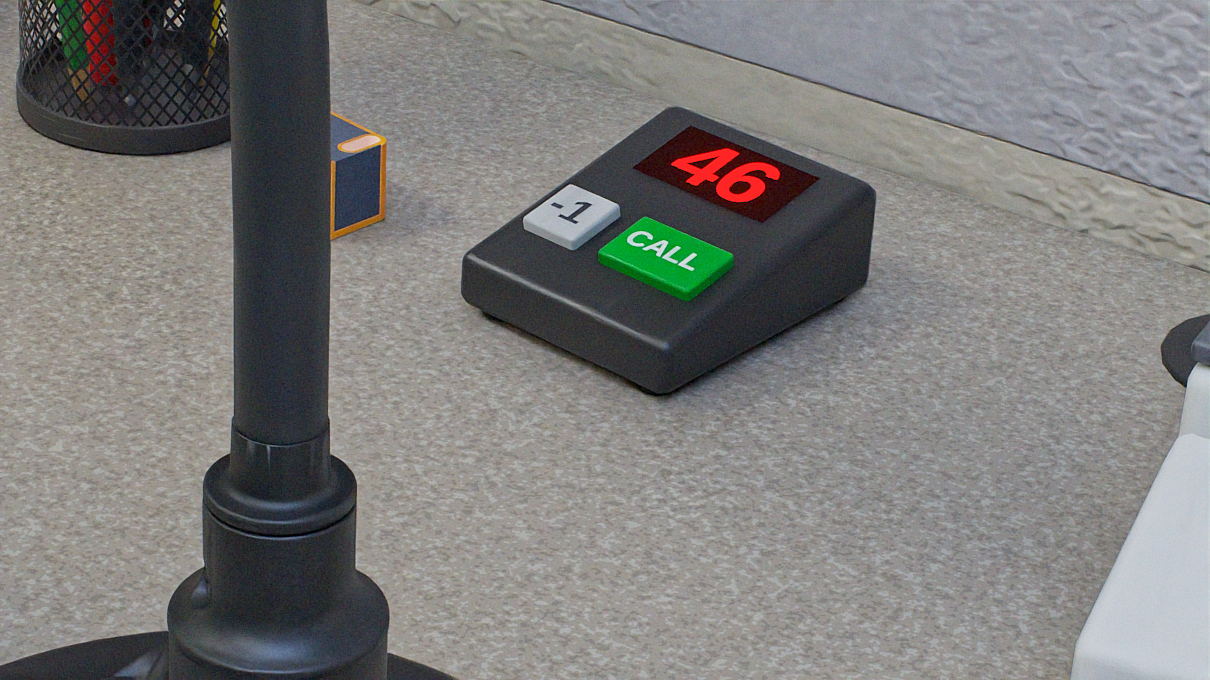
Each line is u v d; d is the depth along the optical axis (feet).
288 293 1.752
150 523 2.647
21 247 3.070
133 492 2.688
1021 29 3.215
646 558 2.649
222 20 3.242
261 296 1.754
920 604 2.615
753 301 2.925
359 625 1.864
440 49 3.561
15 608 2.522
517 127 3.390
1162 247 3.224
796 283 2.974
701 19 3.425
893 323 3.050
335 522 1.827
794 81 3.391
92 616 2.519
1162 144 3.178
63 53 3.232
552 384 2.900
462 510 2.697
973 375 2.969
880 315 3.063
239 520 1.807
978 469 2.815
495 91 3.469
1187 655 2.232
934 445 2.848
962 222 3.257
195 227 3.132
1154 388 2.969
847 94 3.363
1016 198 3.296
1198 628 2.245
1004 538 2.715
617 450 2.803
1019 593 2.639
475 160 3.311
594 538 2.672
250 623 1.836
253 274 1.750
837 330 3.030
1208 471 2.329
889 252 3.185
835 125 3.384
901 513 2.740
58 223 3.121
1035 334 3.049
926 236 3.222
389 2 3.655
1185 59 3.127
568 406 2.867
